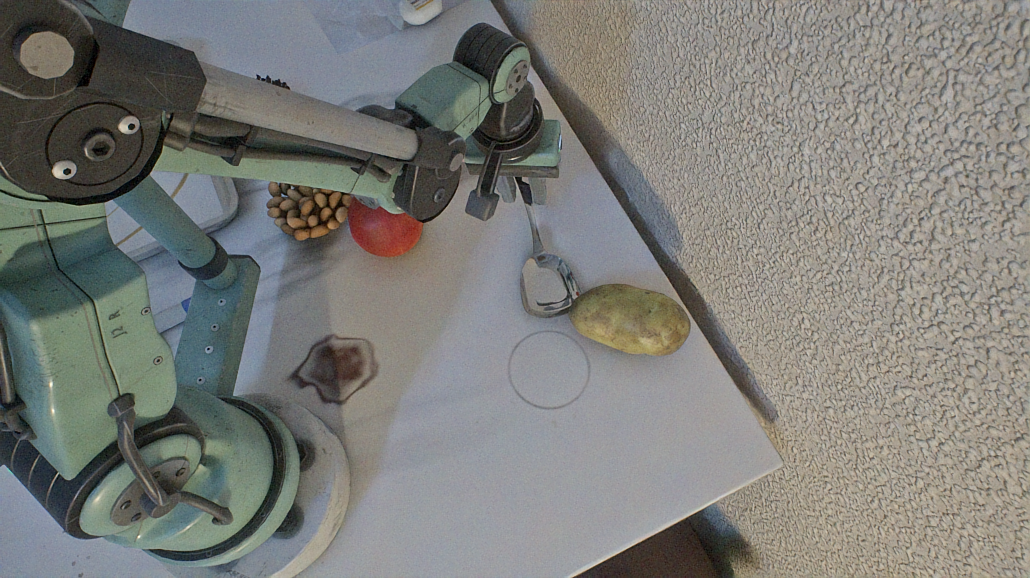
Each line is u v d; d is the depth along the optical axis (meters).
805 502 0.549
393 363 0.540
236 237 0.594
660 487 0.495
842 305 0.396
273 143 0.254
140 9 0.726
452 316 0.559
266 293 0.569
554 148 0.470
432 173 0.318
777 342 0.486
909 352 0.357
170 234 0.396
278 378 0.534
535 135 0.448
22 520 0.485
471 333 0.552
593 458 0.505
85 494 0.270
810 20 0.328
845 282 0.384
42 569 0.470
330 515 0.450
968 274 0.299
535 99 0.457
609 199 0.612
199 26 0.714
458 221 0.601
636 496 0.492
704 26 0.413
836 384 0.436
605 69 0.576
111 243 0.245
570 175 0.624
